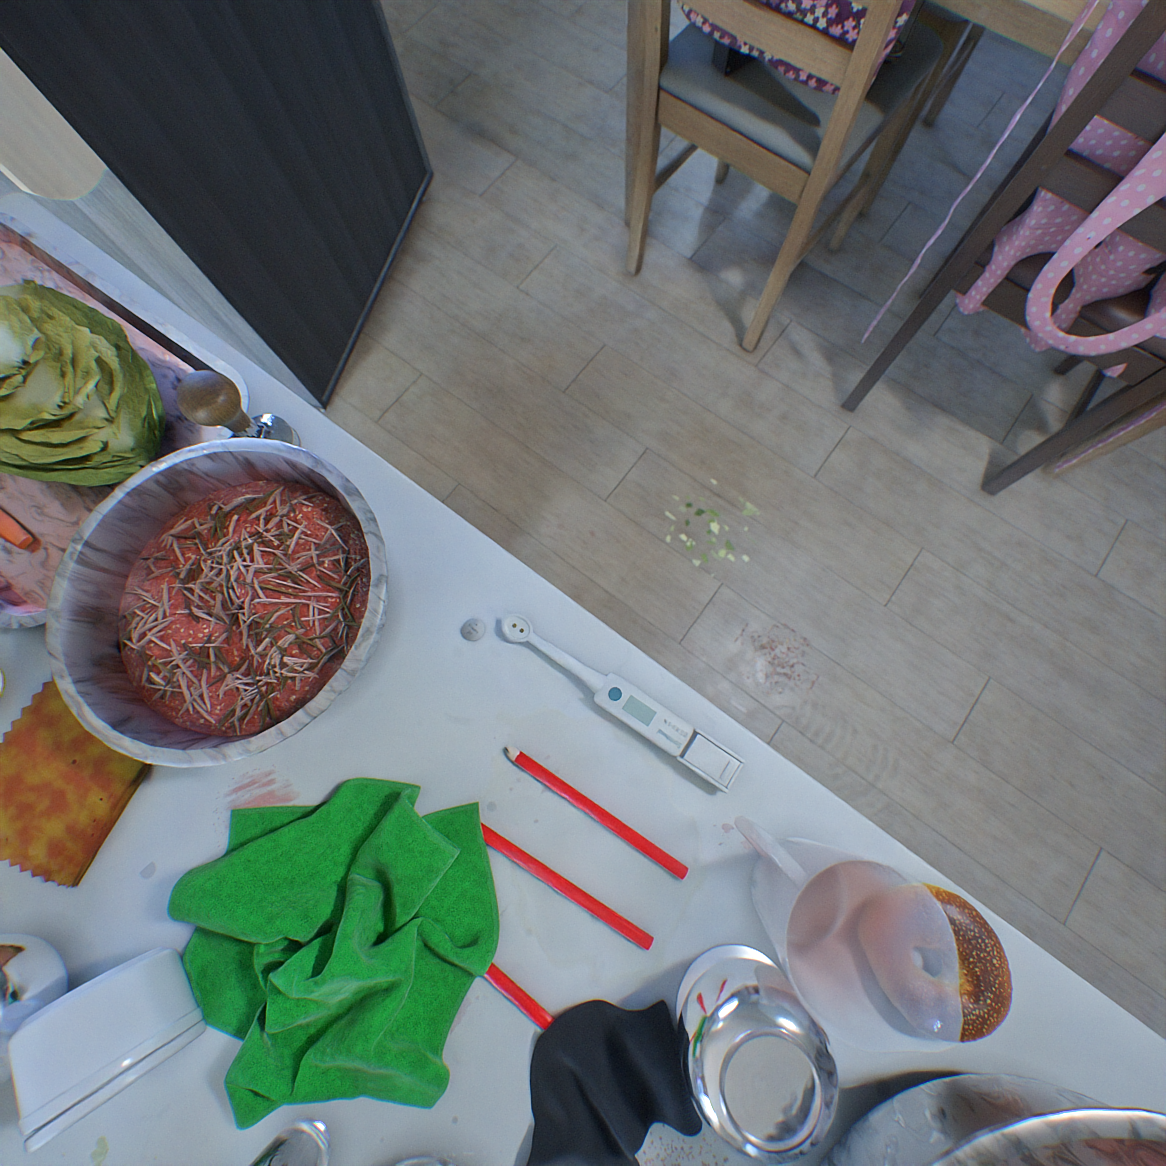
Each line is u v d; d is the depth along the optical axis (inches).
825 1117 12.24
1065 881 42.48
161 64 29.69
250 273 38.88
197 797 17.12
